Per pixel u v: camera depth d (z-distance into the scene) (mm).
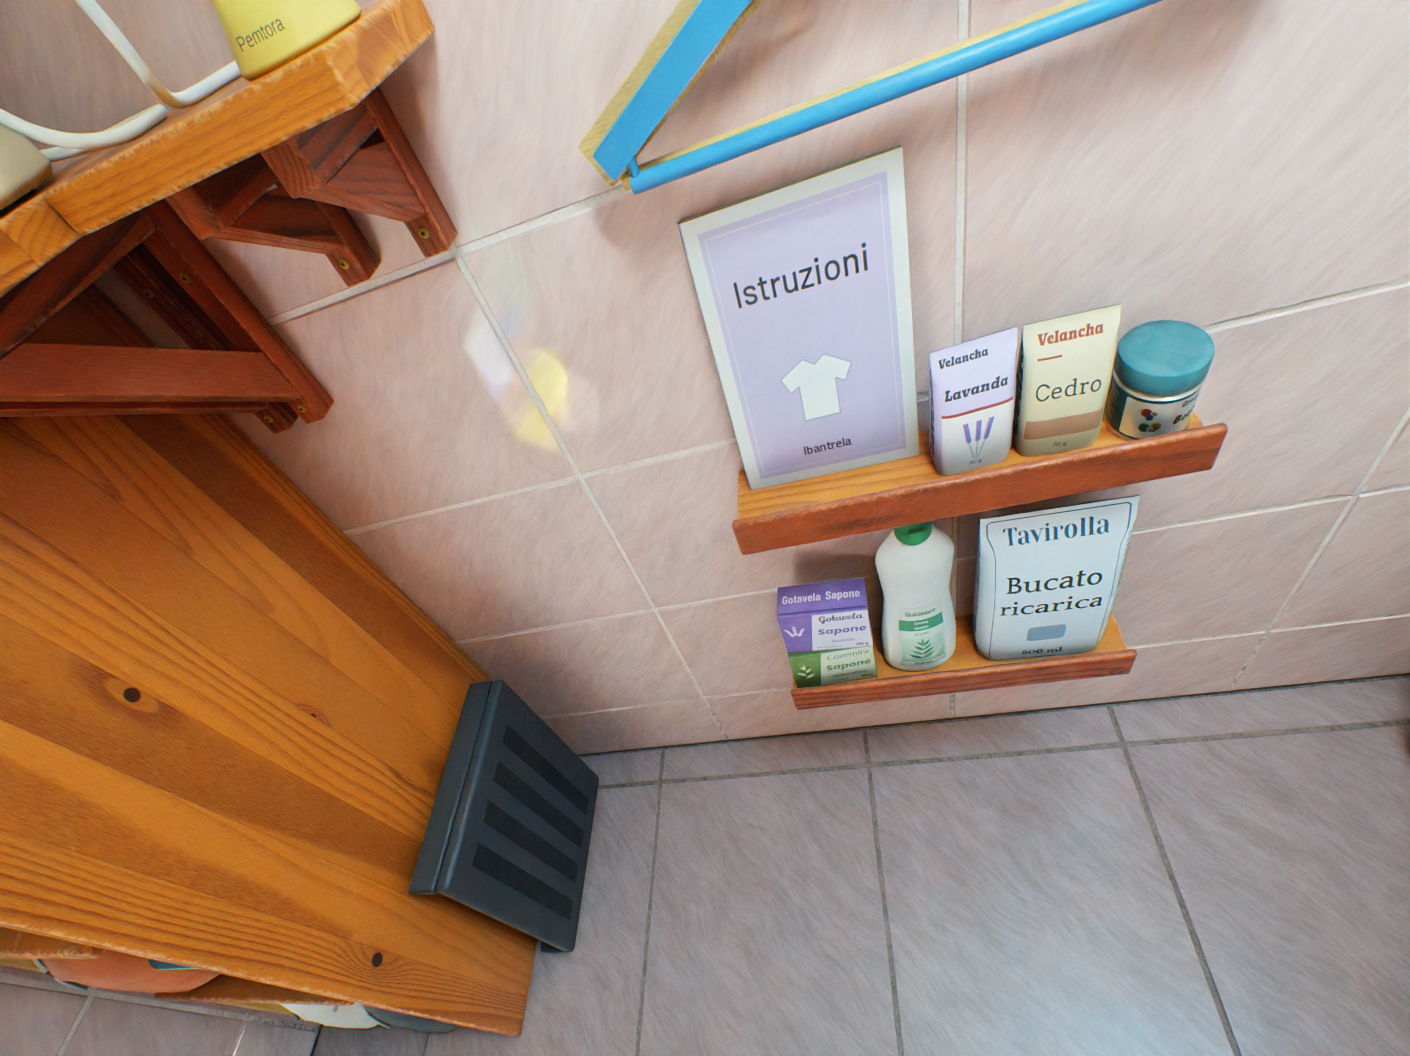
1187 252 392
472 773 694
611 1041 763
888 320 419
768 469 508
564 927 820
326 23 266
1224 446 498
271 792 524
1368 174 355
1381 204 366
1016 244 394
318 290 444
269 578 549
